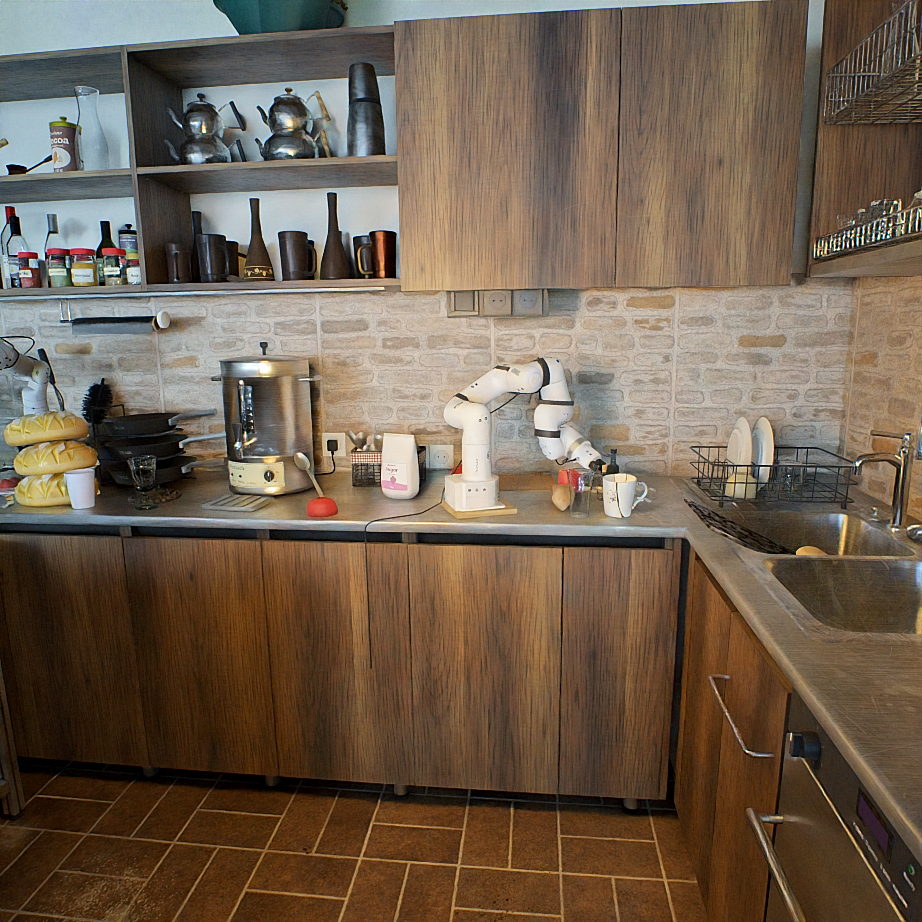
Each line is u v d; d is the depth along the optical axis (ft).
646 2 6.529
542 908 5.277
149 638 6.281
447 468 7.598
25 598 6.347
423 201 6.030
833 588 4.658
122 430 6.878
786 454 7.200
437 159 5.947
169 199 6.908
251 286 6.418
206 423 7.868
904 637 3.433
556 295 7.156
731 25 5.486
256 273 6.558
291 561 5.966
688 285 5.924
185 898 5.393
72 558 6.205
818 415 7.083
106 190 7.017
